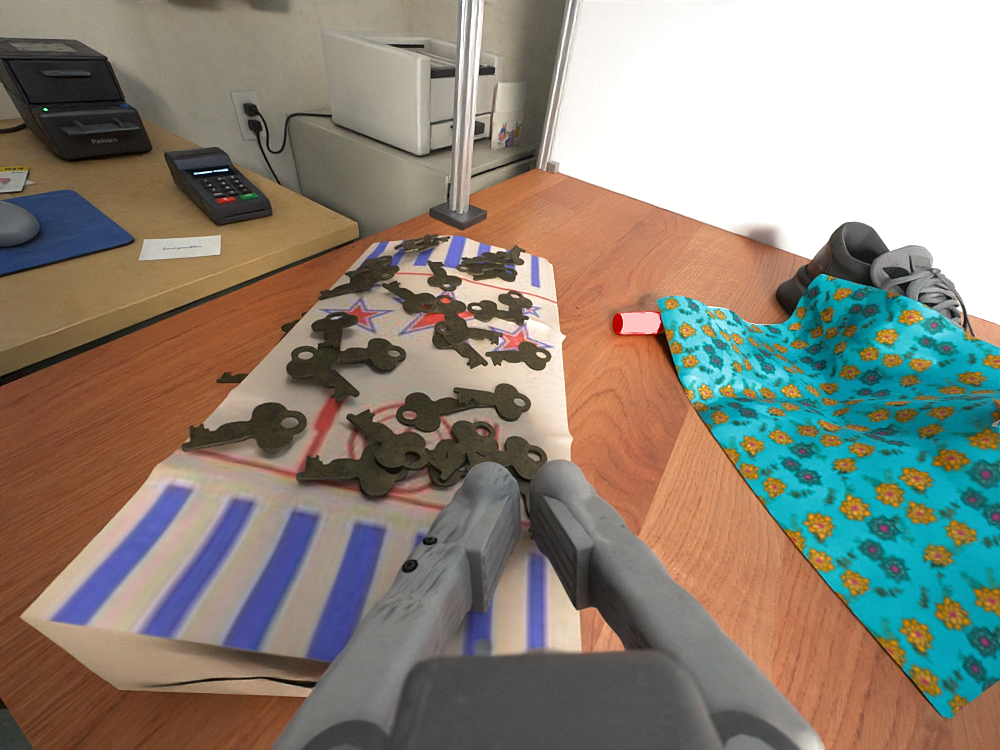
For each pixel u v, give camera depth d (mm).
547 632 143
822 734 206
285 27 1101
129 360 316
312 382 195
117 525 125
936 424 294
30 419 269
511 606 146
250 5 1017
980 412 280
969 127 499
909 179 550
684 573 256
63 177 649
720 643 84
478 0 425
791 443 323
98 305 452
